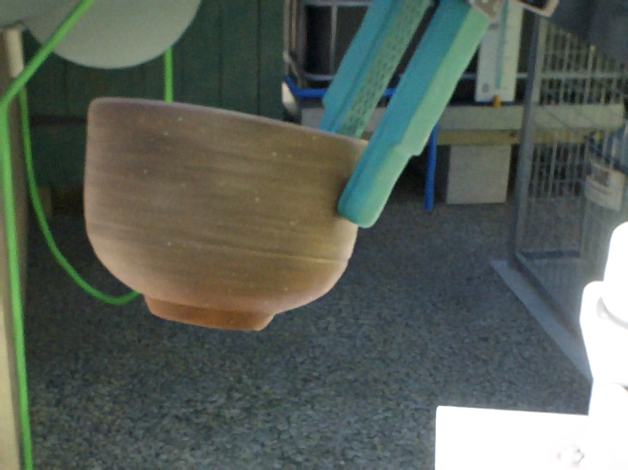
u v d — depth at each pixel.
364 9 3.686
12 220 2.131
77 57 2.114
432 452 2.603
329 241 0.528
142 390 2.797
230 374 2.886
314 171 0.510
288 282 0.524
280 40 3.638
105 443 2.581
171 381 2.842
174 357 2.953
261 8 3.584
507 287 3.426
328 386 2.852
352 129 0.531
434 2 3.690
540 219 3.940
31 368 2.872
